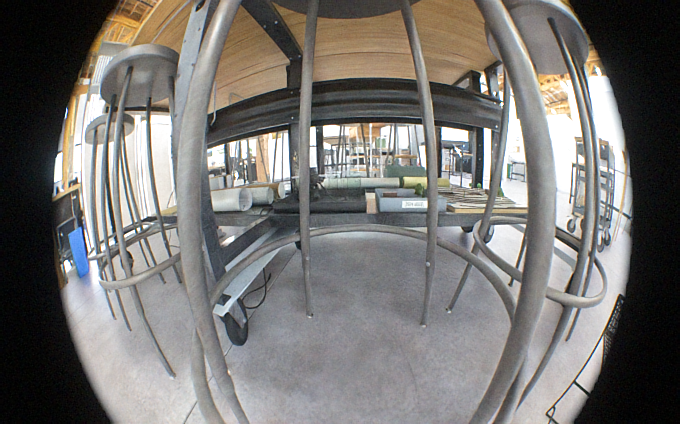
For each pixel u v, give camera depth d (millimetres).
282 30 491
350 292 608
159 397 135
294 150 849
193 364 98
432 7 361
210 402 75
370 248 921
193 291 111
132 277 176
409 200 543
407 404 245
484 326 368
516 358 62
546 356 106
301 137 318
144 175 1055
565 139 2704
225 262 358
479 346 317
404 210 553
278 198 872
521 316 66
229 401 138
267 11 367
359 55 783
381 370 331
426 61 761
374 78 709
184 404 166
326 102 772
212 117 838
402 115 737
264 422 207
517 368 61
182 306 453
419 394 259
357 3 238
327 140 4672
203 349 122
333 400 271
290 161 975
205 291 122
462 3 284
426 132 274
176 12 175
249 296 573
